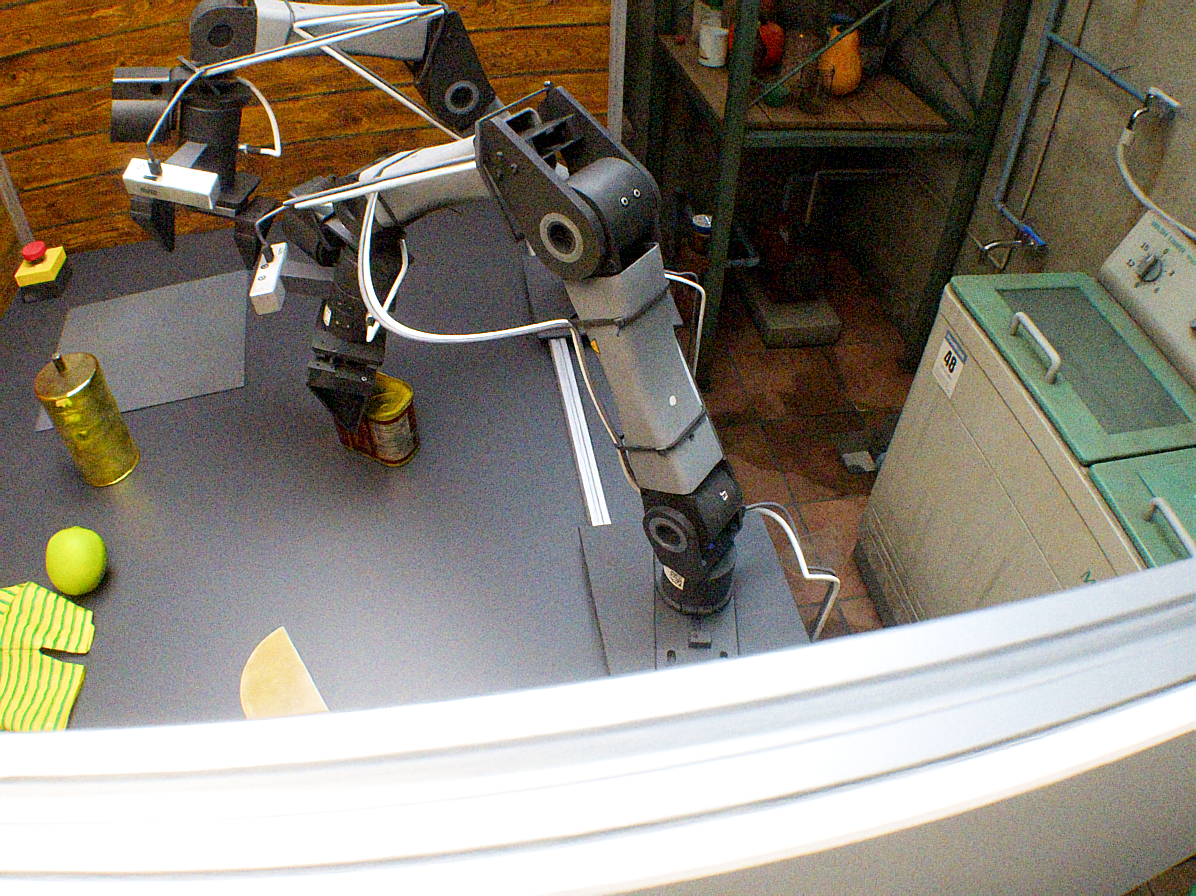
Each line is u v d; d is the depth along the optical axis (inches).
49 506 34.40
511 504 35.11
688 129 101.09
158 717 27.68
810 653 3.95
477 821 3.36
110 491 35.13
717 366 96.44
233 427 38.08
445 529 34.13
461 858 3.28
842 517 80.96
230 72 28.93
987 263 80.88
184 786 3.50
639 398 24.64
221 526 33.94
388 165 25.76
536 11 44.50
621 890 3.19
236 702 28.34
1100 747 3.53
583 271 22.16
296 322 43.68
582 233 21.33
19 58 39.23
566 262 22.35
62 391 31.46
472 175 23.02
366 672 29.46
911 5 85.07
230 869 3.15
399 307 44.58
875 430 89.93
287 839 3.26
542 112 23.21
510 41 45.59
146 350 41.96
